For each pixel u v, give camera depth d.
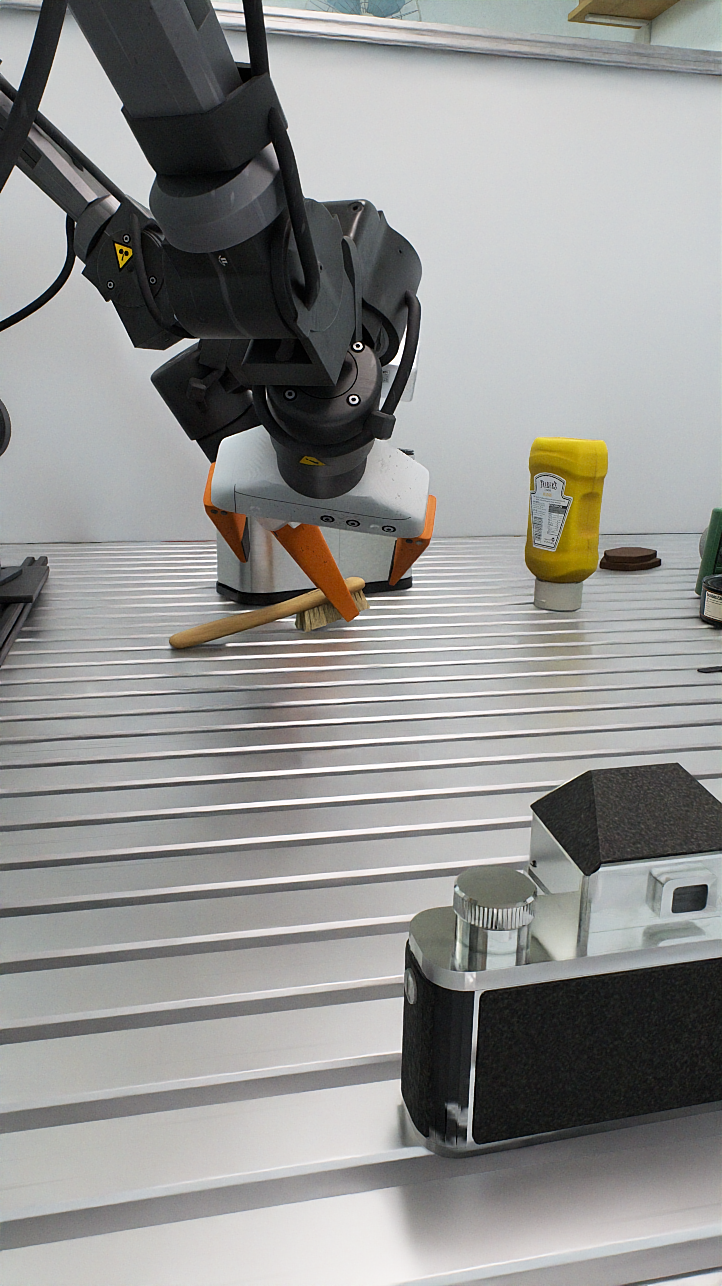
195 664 0.650
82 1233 0.224
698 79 1.151
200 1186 0.228
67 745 0.501
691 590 0.933
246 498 0.541
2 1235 0.220
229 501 0.549
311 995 0.303
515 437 1.217
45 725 0.530
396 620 0.784
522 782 0.464
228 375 0.656
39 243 1.048
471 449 1.209
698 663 0.674
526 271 1.166
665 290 1.209
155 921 0.338
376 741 0.517
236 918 0.341
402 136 1.097
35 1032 0.286
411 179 1.111
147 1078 0.262
